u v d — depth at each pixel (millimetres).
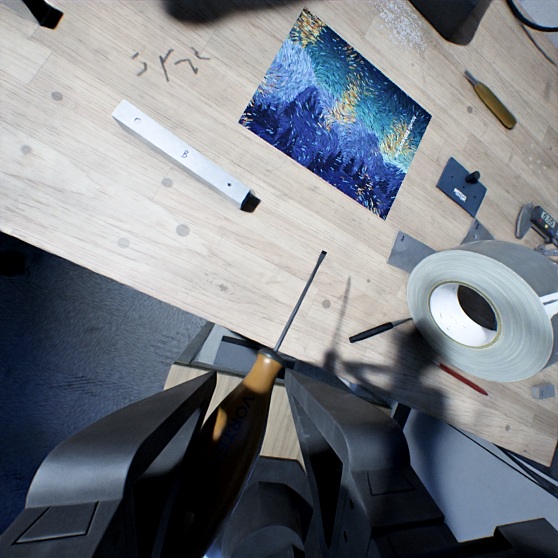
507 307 192
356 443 62
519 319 186
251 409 111
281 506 358
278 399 410
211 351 945
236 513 354
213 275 243
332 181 279
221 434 102
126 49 222
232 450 99
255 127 255
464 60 336
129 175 223
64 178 209
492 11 352
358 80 289
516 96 365
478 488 871
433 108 321
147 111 227
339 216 282
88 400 957
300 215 269
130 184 223
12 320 893
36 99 204
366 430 65
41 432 915
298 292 268
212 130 243
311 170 272
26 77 202
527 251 198
